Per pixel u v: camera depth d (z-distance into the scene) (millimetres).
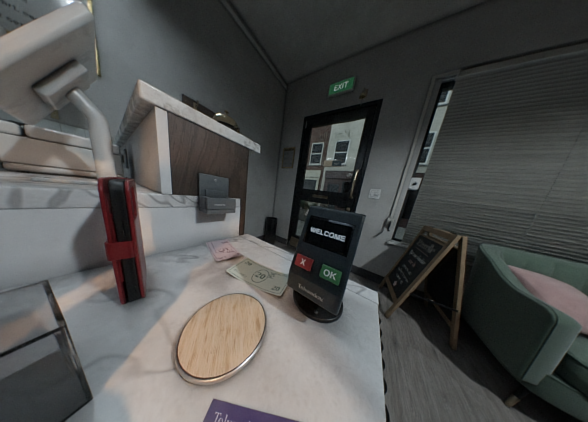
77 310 149
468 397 649
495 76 958
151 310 163
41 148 321
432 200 1239
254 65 1471
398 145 1306
